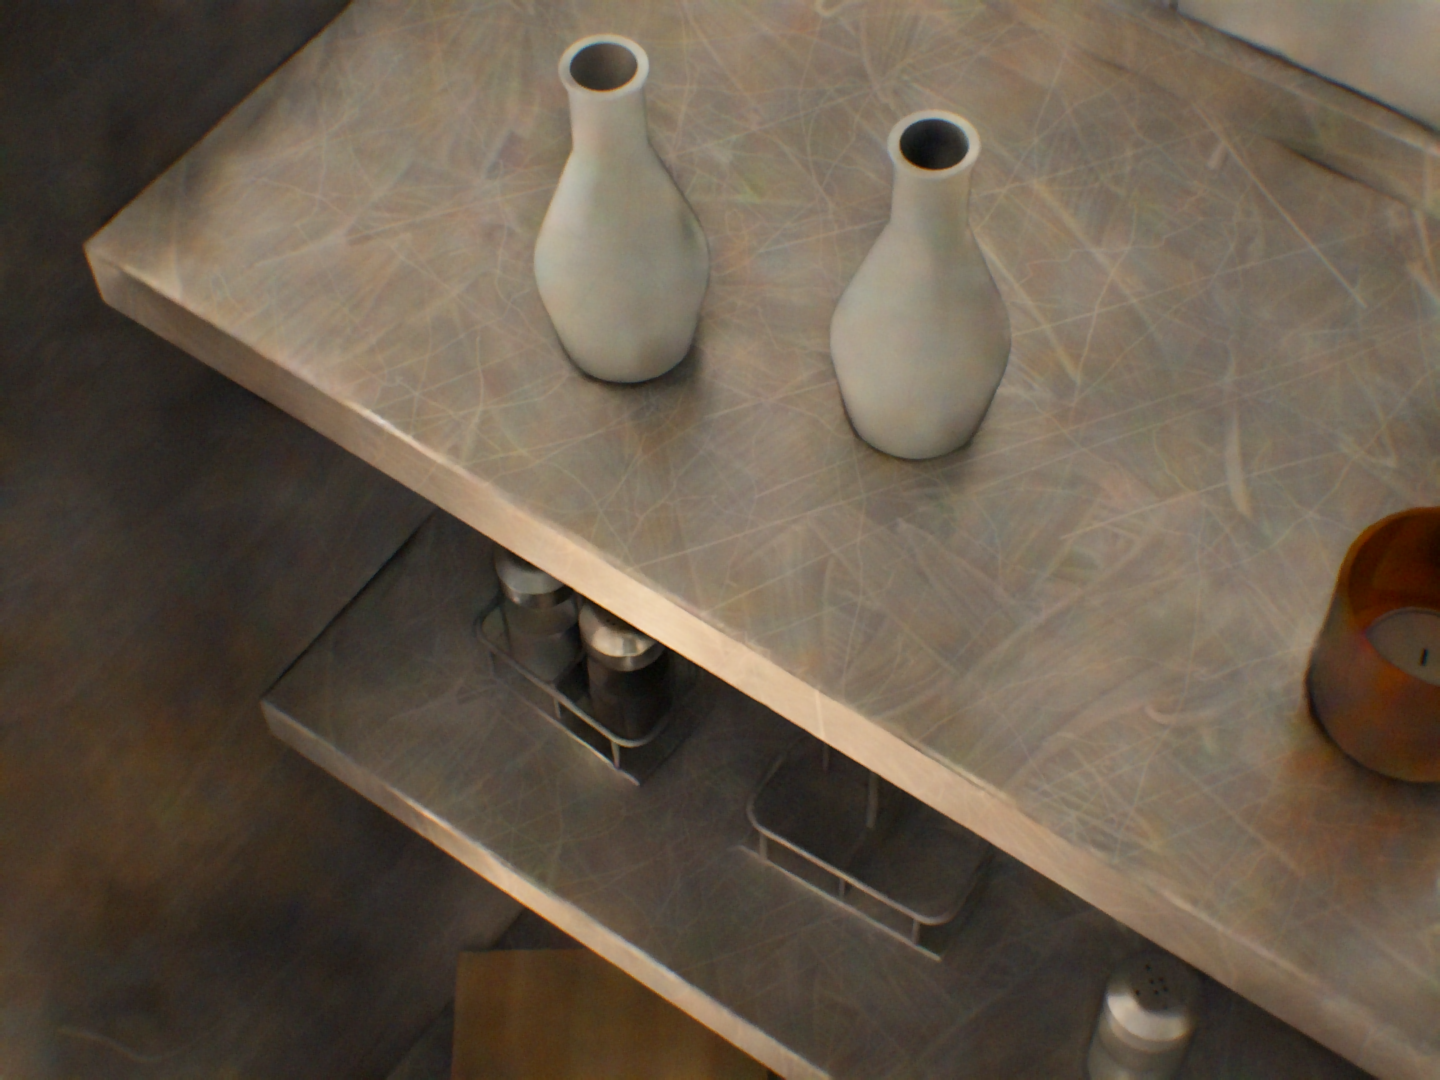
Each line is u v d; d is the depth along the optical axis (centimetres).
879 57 89.1
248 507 114.6
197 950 133.8
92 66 88.9
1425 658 71.0
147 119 93.3
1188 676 74.1
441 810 109.7
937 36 89.7
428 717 112.4
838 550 76.9
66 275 93.9
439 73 89.0
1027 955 105.3
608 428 79.7
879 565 76.5
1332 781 72.0
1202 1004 94.8
